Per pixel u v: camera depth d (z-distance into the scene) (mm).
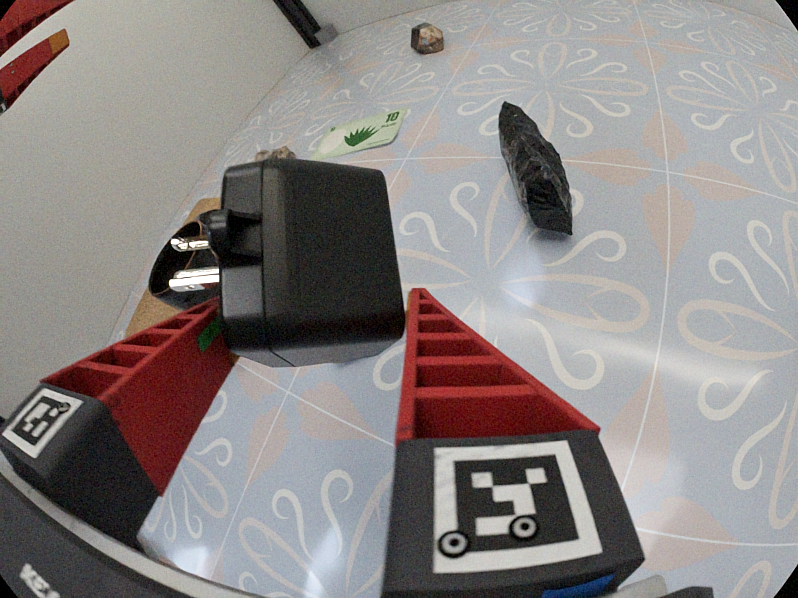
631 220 217
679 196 205
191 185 638
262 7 631
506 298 237
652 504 137
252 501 248
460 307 250
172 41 501
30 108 310
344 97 505
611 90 279
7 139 289
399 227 313
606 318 199
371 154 388
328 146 441
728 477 118
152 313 471
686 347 166
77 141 417
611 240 219
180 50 523
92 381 66
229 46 608
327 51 699
